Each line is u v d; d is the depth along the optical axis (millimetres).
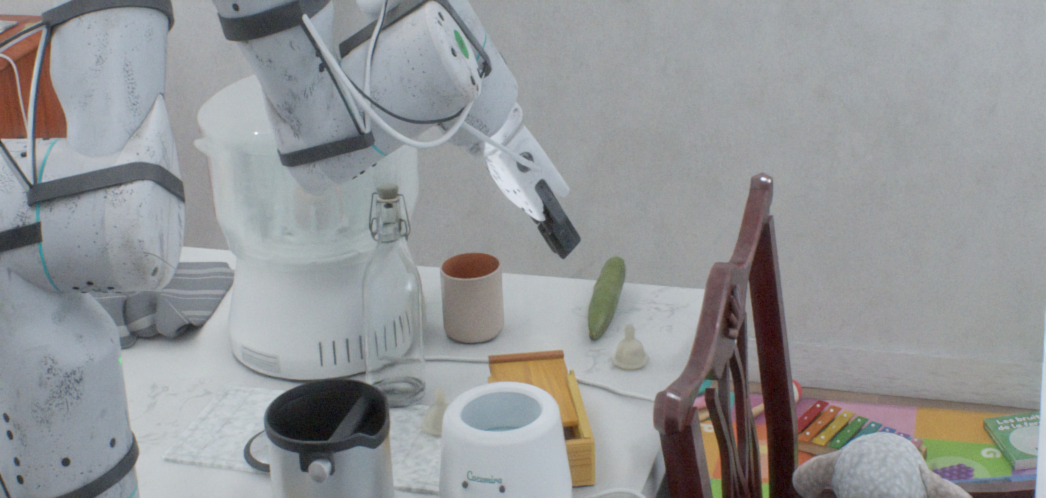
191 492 1922
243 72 3943
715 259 4099
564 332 2219
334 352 2116
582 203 4154
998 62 3755
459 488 1738
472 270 2249
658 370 2114
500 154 1918
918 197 3904
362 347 2128
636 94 4025
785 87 3914
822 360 4086
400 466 1937
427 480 1908
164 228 1537
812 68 3881
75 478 1582
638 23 3968
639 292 2311
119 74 1526
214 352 2223
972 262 3916
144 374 2180
